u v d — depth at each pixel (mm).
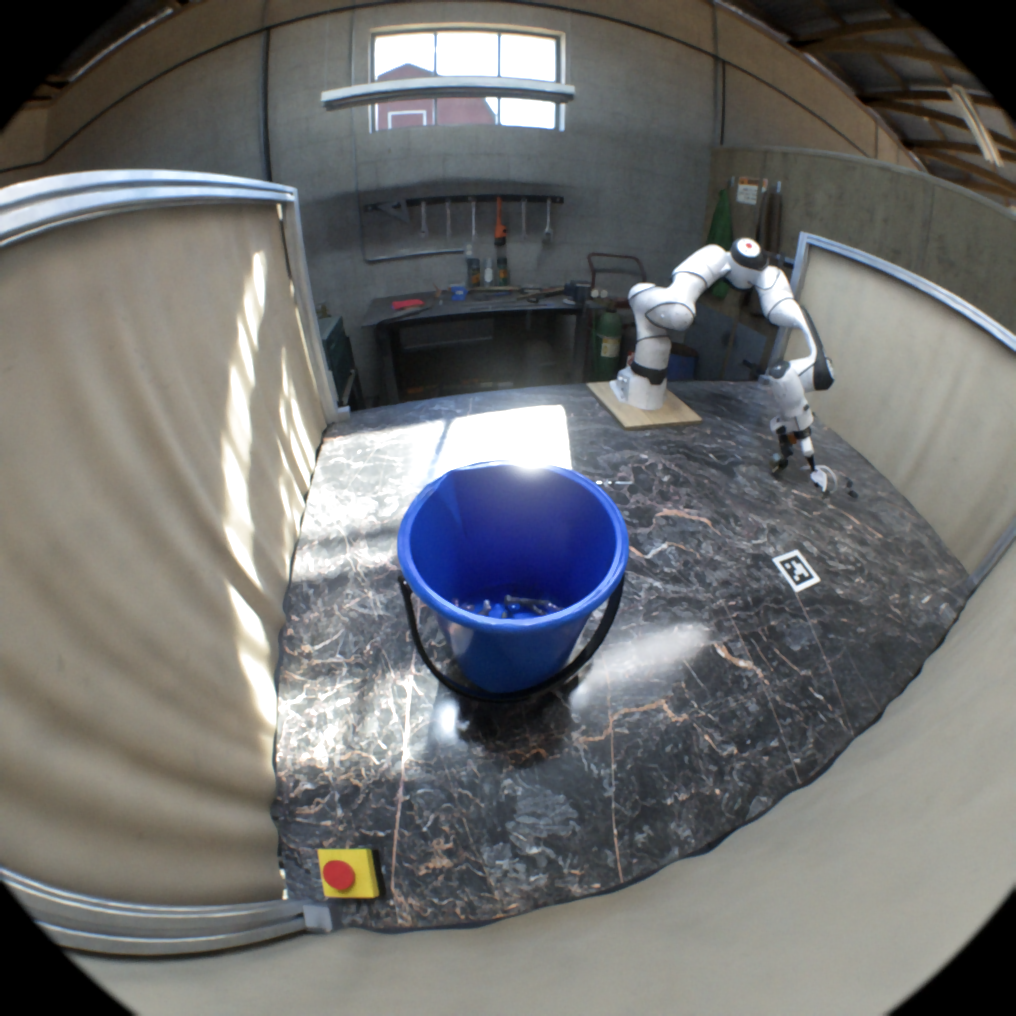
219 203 386
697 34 998
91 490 212
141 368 288
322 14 666
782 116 1452
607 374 2512
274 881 274
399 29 944
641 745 476
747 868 200
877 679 481
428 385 2471
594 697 538
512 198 1915
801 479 950
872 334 893
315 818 376
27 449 125
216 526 447
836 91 1074
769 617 623
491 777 448
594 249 2254
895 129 1181
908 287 665
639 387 1149
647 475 944
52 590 145
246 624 485
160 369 326
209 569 419
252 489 597
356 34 874
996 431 469
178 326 361
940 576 635
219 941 103
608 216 2097
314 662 566
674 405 1210
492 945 207
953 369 592
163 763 216
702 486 915
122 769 160
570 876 338
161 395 334
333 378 1639
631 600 671
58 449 166
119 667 208
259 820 328
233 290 515
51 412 154
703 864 274
